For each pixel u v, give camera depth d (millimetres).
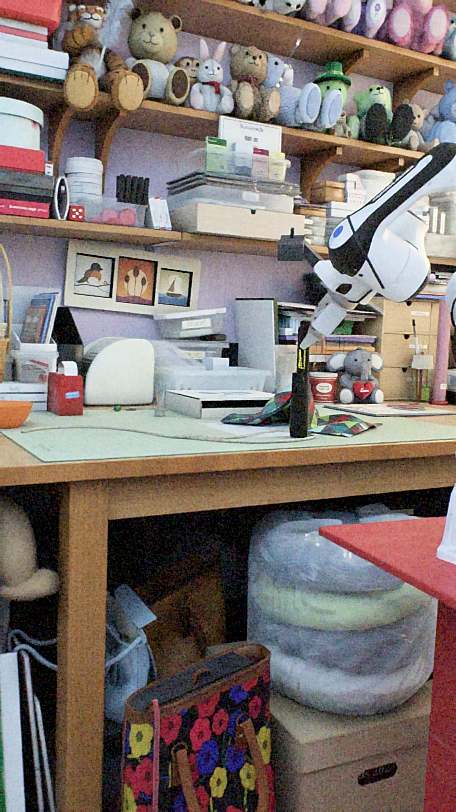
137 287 2136
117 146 2076
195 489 1275
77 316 2075
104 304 2084
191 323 2092
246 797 1251
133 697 1211
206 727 1214
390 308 2277
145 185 1878
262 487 1340
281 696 1420
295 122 2039
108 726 1339
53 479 1122
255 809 1254
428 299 2345
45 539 1815
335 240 1208
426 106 2583
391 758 1357
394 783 1368
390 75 2428
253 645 1318
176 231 2037
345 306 1364
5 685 1233
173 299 2194
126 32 2052
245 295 2324
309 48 2219
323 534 1040
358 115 2280
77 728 1209
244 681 1241
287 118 2051
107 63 1880
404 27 2175
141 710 1173
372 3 2087
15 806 1213
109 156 2068
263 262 2342
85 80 1722
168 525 2285
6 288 1959
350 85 2257
